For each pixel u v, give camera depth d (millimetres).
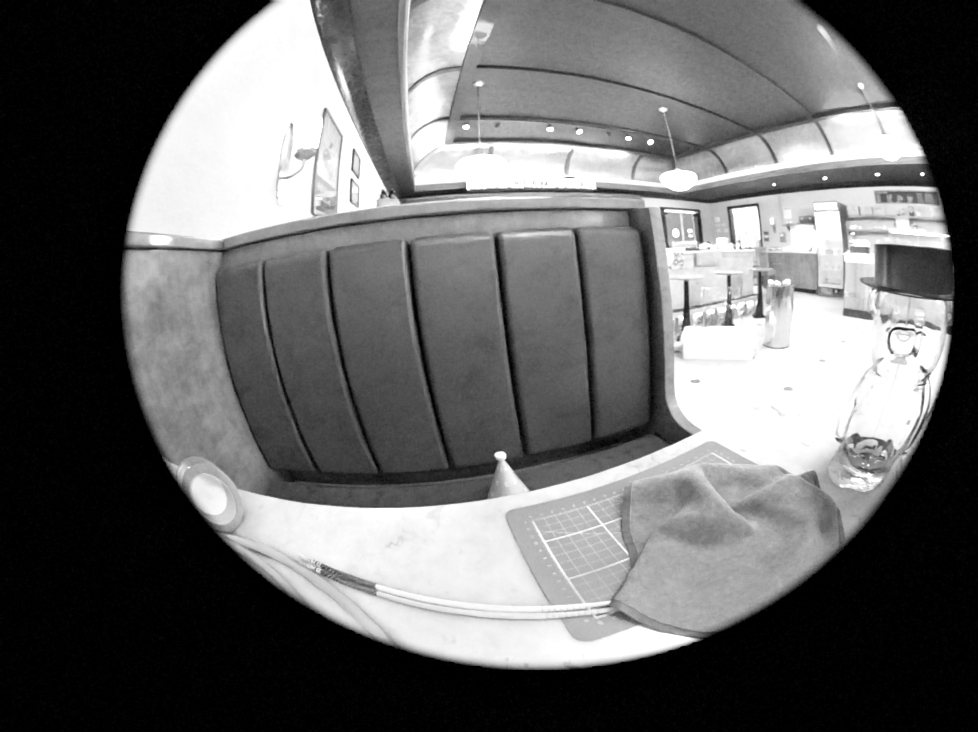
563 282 696
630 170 6164
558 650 53
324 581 79
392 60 1248
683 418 702
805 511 108
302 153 824
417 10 1116
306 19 462
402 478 682
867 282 139
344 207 1867
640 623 71
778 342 2242
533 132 4511
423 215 643
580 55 2267
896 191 2104
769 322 2323
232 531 75
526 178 5382
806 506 113
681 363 2374
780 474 185
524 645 60
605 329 730
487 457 651
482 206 677
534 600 112
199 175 320
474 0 1277
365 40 948
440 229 669
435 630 66
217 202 435
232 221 530
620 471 276
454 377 629
